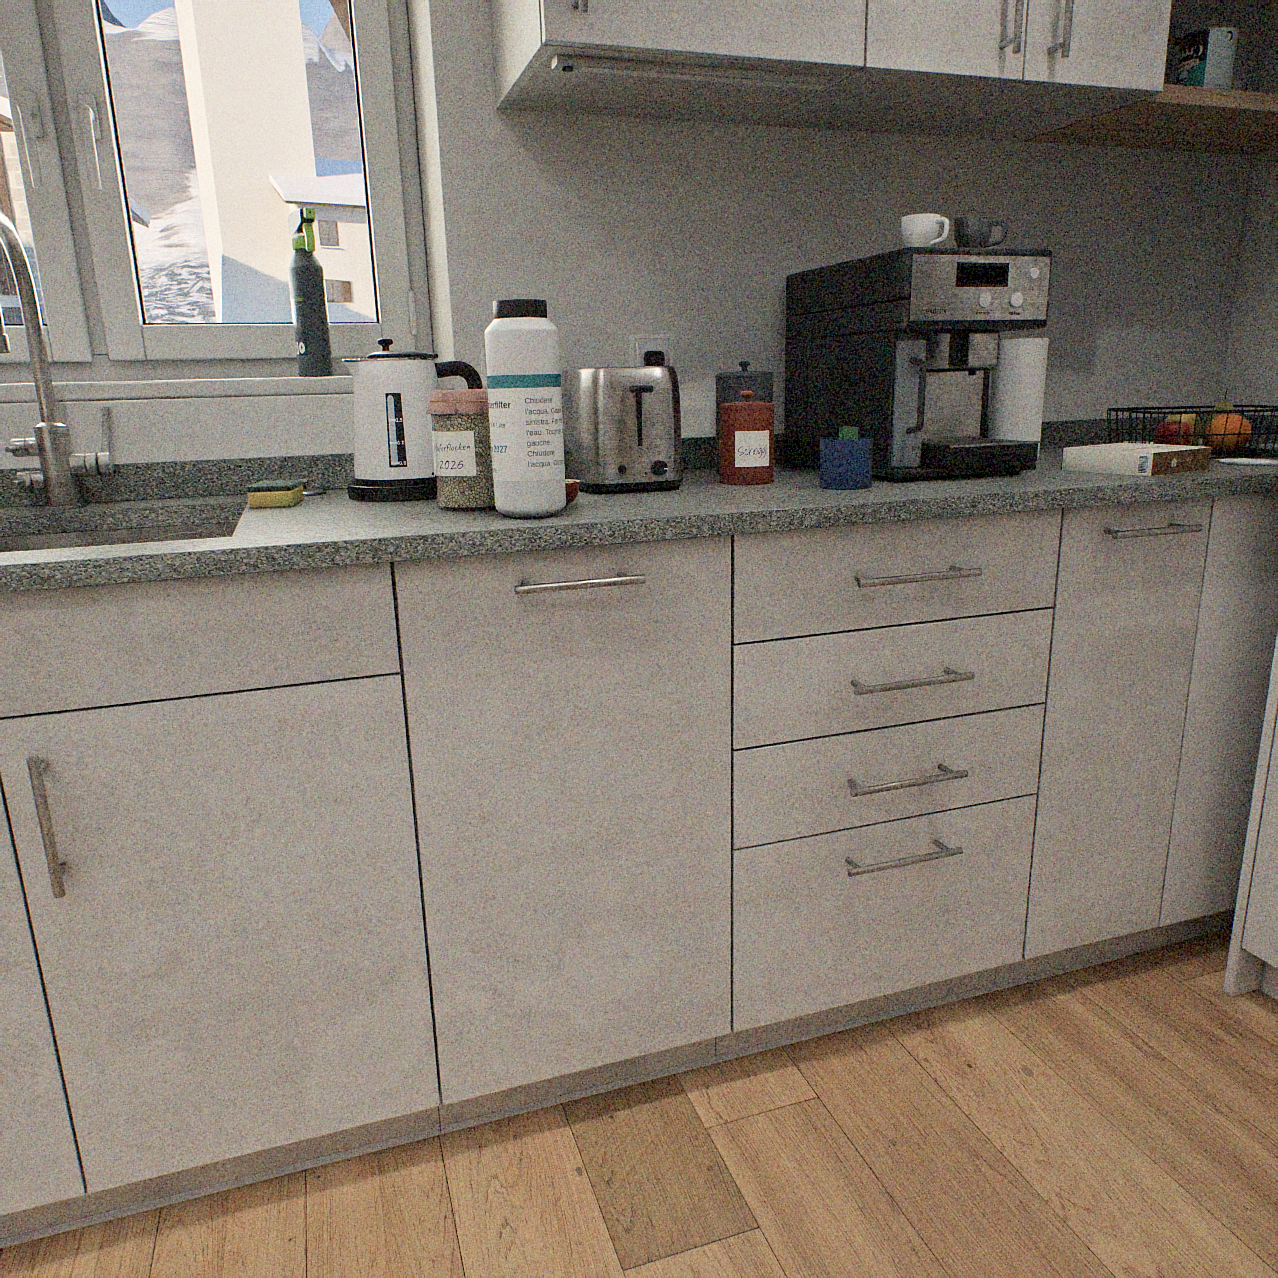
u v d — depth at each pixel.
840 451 1.458
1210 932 1.907
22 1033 1.157
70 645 1.074
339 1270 1.231
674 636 1.309
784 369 1.911
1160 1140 1.403
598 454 1.478
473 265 1.680
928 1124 1.444
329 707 1.182
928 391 1.666
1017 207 1.991
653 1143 1.422
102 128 1.656
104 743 1.110
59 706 1.085
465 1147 1.424
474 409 1.291
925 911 1.570
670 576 1.286
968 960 1.626
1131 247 2.103
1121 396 2.188
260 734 1.163
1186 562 1.572
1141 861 1.703
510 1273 1.220
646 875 1.384
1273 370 2.148
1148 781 1.662
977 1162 1.373
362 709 1.196
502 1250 1.253
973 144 1.927
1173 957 1.837
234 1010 1.235
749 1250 1.244
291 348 1.831
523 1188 1.349
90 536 1.469
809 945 1.509
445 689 1.224
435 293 1.834
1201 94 1.718
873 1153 1.393
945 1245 1.243
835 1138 1.423
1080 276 2.079
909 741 1.478
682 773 1.363
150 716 1.119
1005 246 2.004
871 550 1.376
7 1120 1.176
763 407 1.546
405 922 1.282
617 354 1.798
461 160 1.634
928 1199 1.313
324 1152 1.396
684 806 1.377
